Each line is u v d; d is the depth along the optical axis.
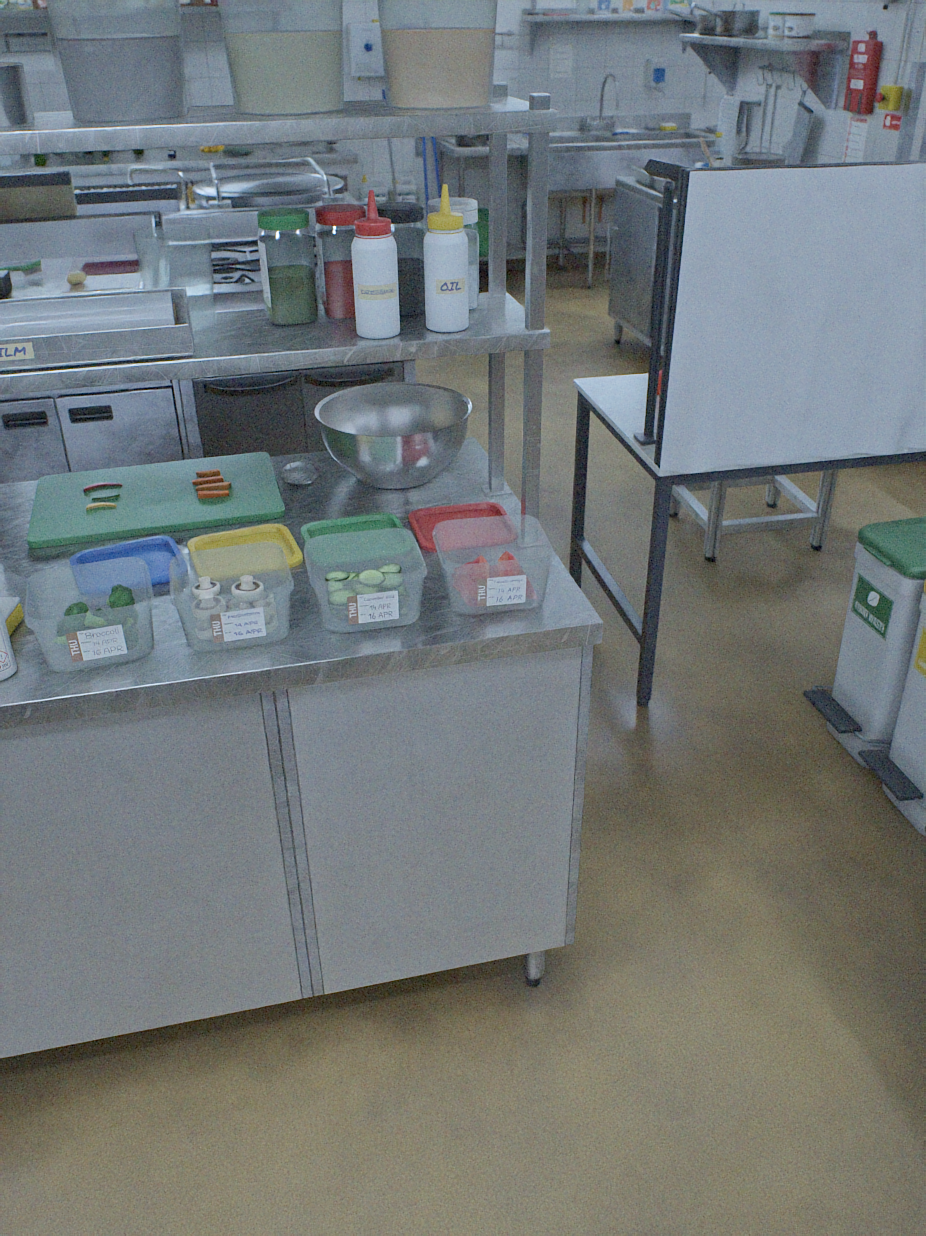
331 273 1.633
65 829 1.572
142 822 1.600
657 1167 1.774
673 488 3.883
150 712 1.505
